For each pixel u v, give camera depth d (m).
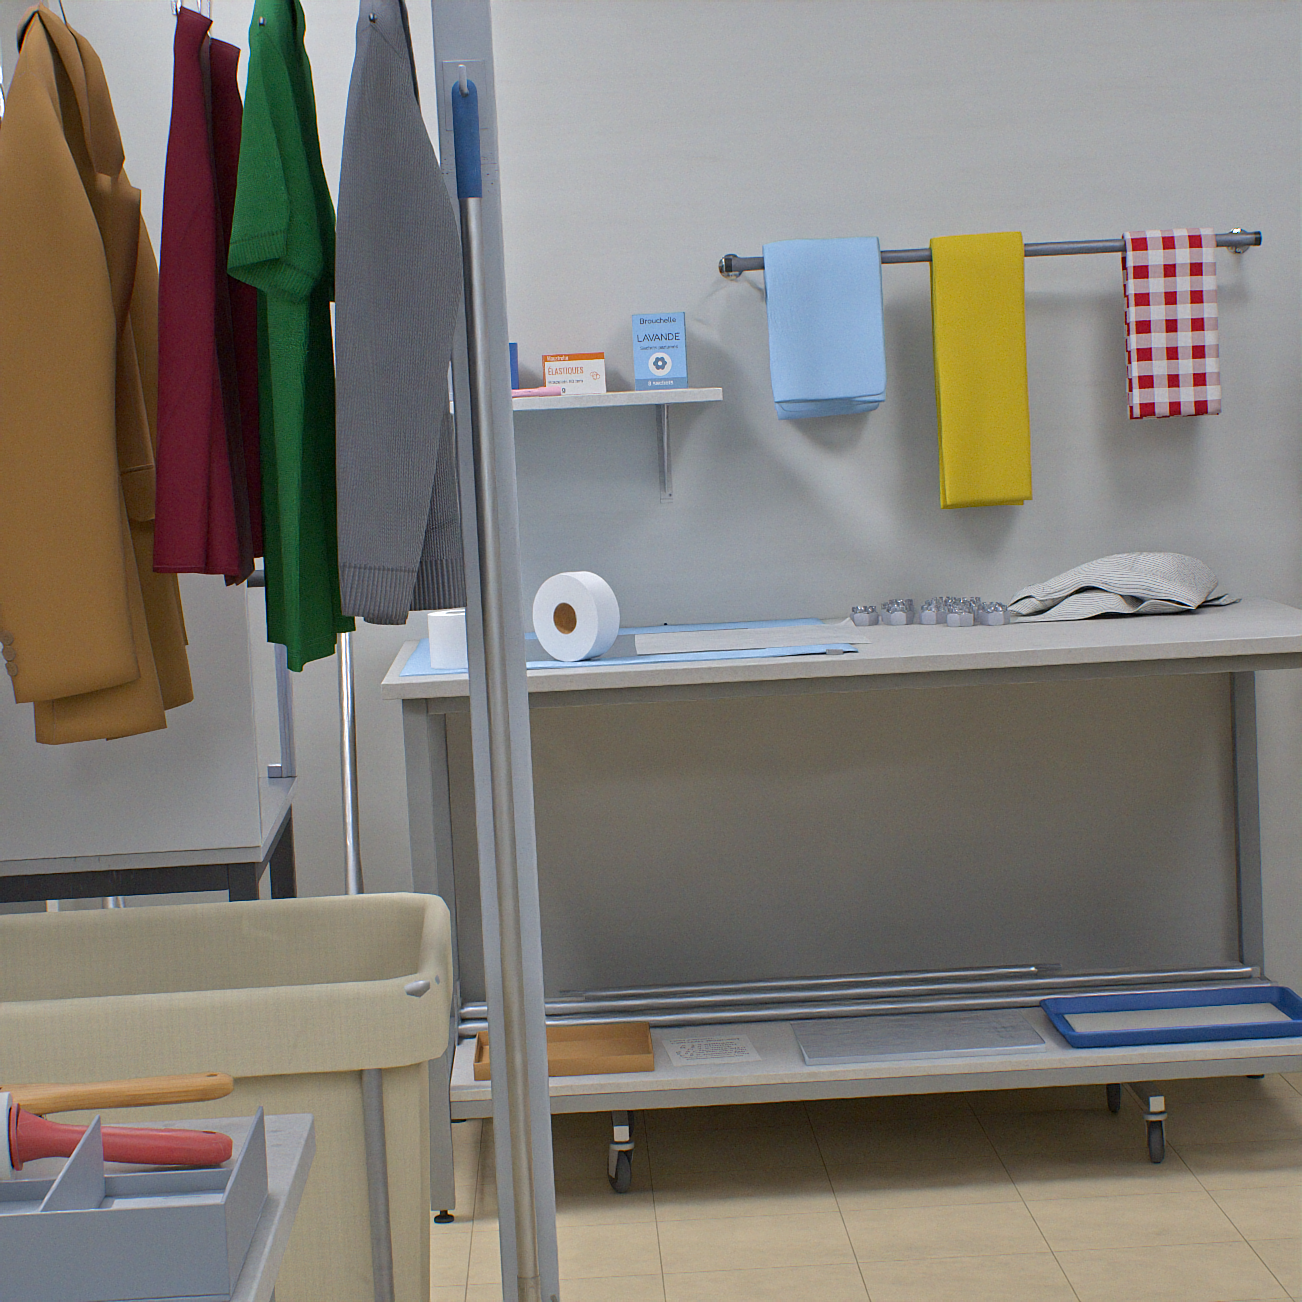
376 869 5.944
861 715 5.941
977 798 5.961
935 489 5.907
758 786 5.948
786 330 5.697
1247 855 5.908
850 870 5.967
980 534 5.917
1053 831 5.971
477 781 3.310
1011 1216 5.091
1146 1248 4.873
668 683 5.117
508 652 3.298
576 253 5.851
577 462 5.885
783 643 5.420
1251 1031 5.282
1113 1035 5.275
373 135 3.066
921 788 5.957
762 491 5.899
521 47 5.814
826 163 5.848
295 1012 3.096
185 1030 3.093
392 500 3.091
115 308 3.355
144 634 3.163
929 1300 4.662
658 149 5.837
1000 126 5.850
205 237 3.104
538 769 5.935
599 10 5.812
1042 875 5.978
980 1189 5.264
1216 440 5.912
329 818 5.933
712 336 5.871
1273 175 5.871
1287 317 5.895
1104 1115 5.726
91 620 3.091
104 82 3.351
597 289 5.857
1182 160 5.864
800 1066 5.254
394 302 3.087
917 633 5.514
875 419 5.892
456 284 3.101
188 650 3.736
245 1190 1.792
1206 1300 4.595
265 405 3.244
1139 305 5.739
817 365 5.703
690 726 5.935
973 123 5.848
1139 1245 4.891
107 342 3.081
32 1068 3.089
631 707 5.929
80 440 3.073
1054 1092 5.921
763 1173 5.438
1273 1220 4.992
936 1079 5.223
